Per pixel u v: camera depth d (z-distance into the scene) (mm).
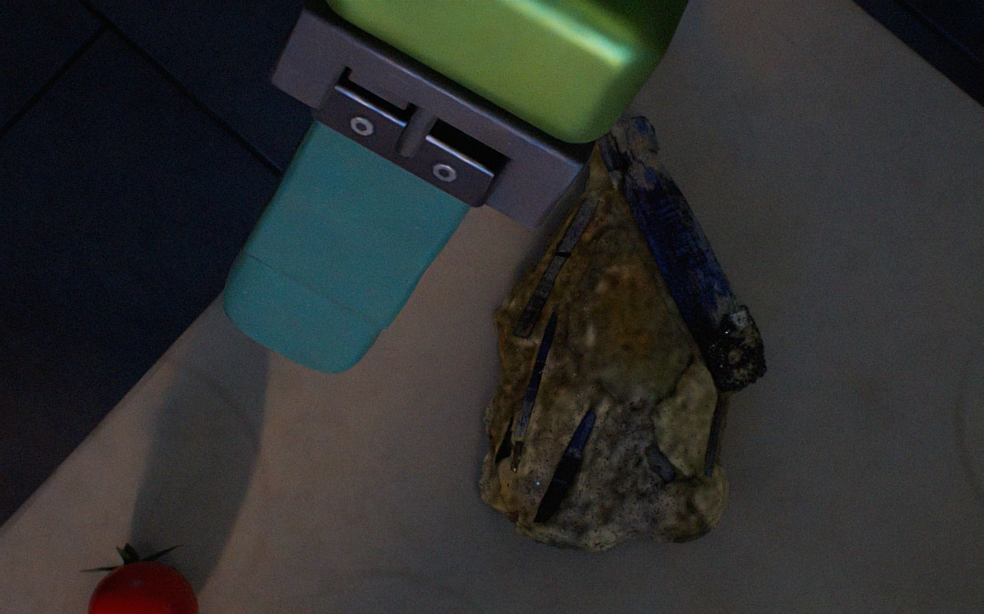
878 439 645
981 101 1439
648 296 643
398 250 441
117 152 1466
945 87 663
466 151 415
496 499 638
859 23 669
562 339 642
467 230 664
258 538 650
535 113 389
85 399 1437
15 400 1439
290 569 648
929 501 641
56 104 1475
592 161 656
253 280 468
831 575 638
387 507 650
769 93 666
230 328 662
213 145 1463
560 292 646
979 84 1441
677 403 635
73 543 653
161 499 654
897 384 648
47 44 1483
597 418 638
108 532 653
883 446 644
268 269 464
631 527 631
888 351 650
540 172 399
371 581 646
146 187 1461
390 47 393
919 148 660
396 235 438
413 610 644
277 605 646
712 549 642
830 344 651
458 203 426
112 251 1454
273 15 1478
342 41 392
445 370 656
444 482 650
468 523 647
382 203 433
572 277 647
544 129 392
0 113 1476
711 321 638
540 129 394
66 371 1441
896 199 658
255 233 452
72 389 1438
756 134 664
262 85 1469
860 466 644
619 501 633
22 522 655
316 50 396
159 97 1472
